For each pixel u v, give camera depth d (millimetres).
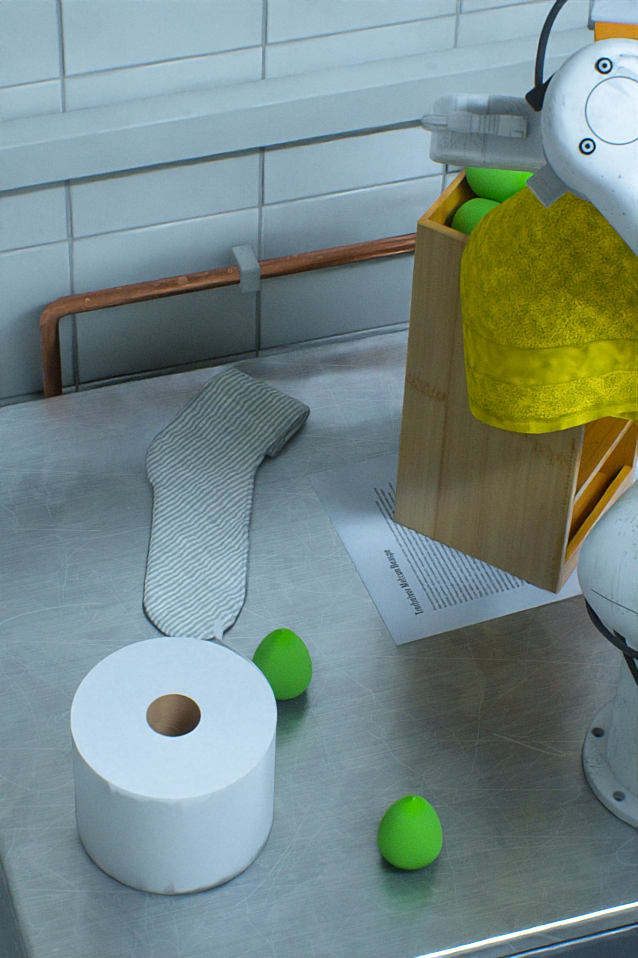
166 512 1899
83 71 1855
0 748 1748
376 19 1904
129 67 1868
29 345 2026
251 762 1617
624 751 1709
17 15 1804
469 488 1838
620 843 1709
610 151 1253
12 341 2018
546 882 1685
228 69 1895
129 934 1646
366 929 1655
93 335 2040
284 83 1899
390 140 1992
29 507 1906
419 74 1912
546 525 1820
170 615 1829
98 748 1620
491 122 1388
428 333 1760
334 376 2015
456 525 1871
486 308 1628
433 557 1883
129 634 1823
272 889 1674
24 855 1687
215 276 1994
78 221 1953
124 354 2065
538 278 1583
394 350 2039
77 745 1621
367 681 1800
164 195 1961
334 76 1907
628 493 1520
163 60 1872
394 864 1675
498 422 1655
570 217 1550
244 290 2004
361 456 1955
